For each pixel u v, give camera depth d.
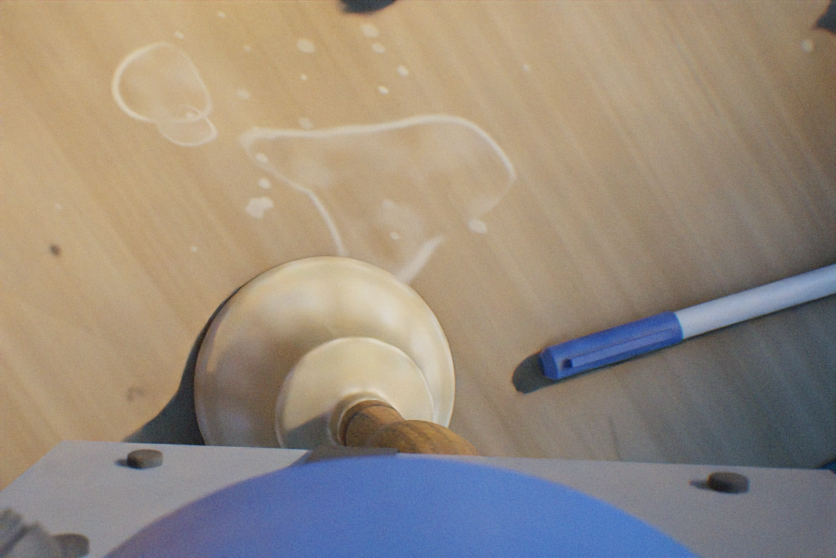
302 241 0.379
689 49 0.387
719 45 0.388
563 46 0.382
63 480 0.194
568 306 0.390
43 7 0.365
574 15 0.382
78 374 0.375
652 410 0.396
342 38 0.375
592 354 0.378
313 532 0.092
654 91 0.387
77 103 0.368
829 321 0.400
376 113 0.378
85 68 0.368
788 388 0.400
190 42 0.370
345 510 0.097
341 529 0.092
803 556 0.159
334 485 0.104
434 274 0.384
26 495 0.186
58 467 0.201
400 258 0.383
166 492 0.188
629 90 0.386
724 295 0.395
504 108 0.382
